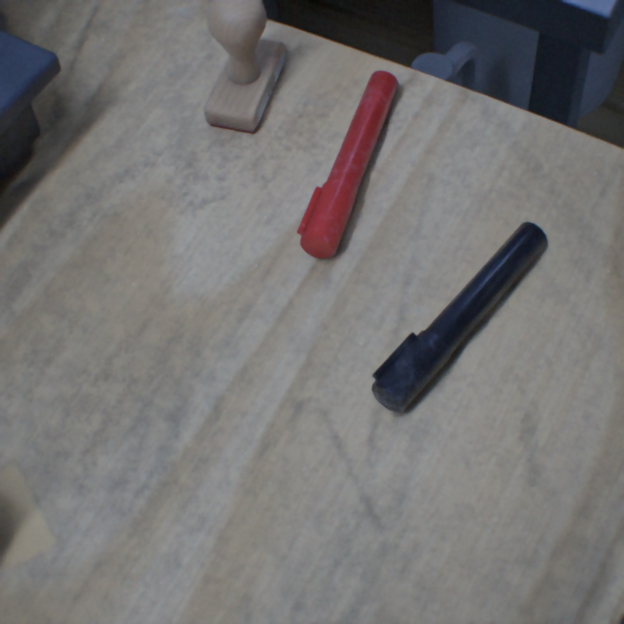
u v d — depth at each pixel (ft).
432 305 1.816
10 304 1.861
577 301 1.805
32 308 1.854
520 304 1.808
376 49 5.006
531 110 2.800
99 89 2.100
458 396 1.730
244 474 1.683
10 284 1.882
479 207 1.911
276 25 2.161
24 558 1.627
